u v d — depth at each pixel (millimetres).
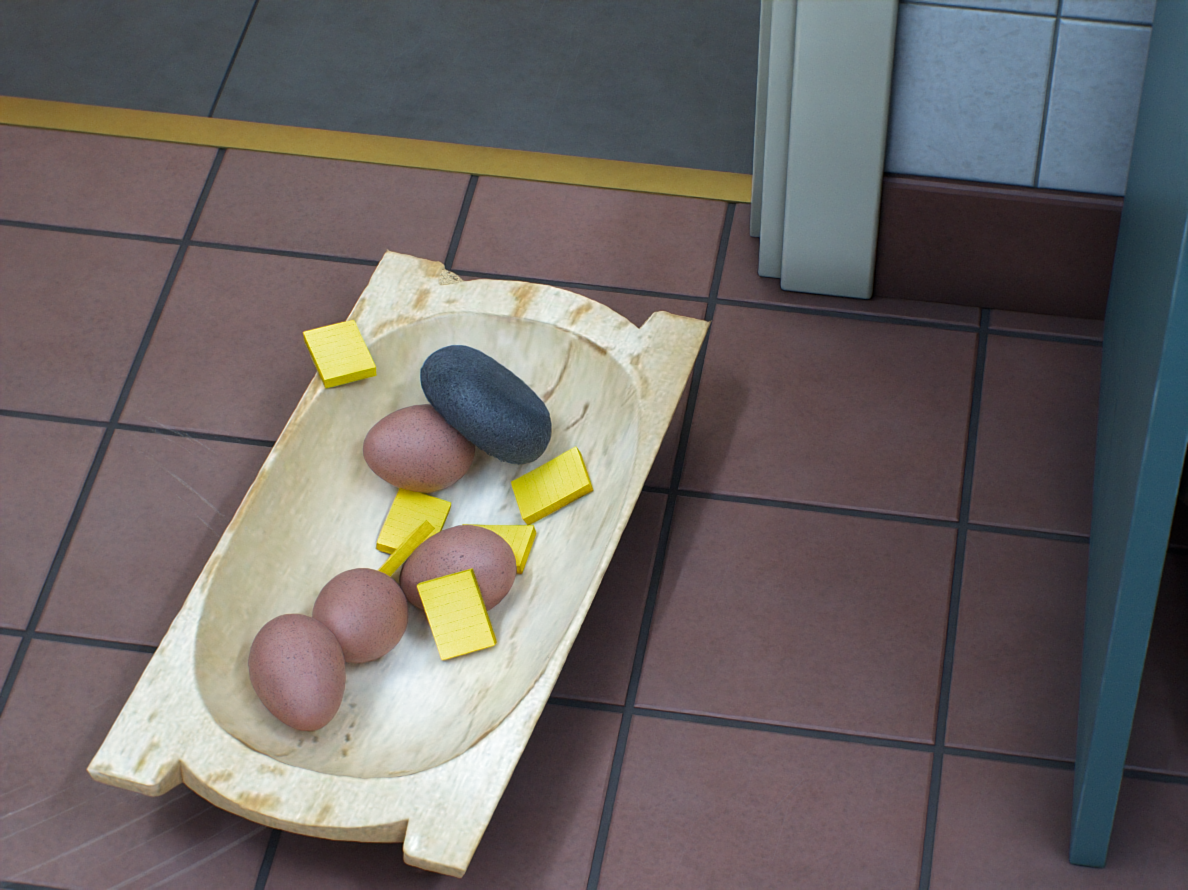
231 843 1856
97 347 2177
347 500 2009
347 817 1769
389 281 2107
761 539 2041
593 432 2039
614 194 2300
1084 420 2123
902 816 1872
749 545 2037
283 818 1769
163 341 2181
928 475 2084
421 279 2109
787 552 2032
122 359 2168
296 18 2459
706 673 1955
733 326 2193
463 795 1781
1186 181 1508
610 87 2394
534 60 2419
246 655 1895
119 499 2067
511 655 1905
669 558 2028
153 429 2119
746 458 2096
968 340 2182
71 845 1855
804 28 2049
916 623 1986
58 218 2279
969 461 2097
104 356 2170
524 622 1929
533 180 2311
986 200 2137
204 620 1883
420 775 1792
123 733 1814
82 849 1853
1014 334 2190
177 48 2430
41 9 2467
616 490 1977
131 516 2055
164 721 1821
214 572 1909
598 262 2244
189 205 2290
